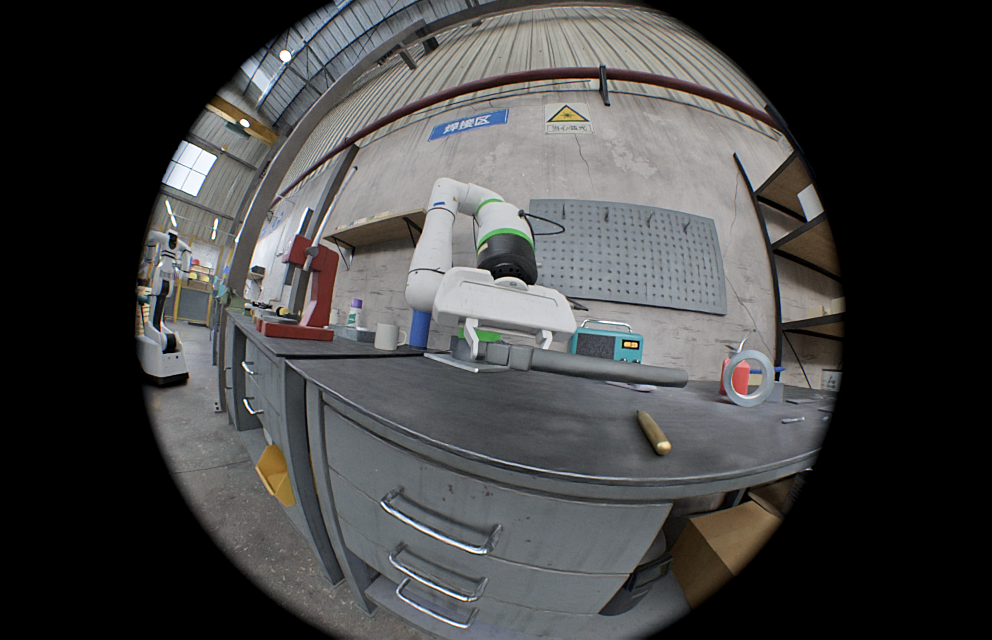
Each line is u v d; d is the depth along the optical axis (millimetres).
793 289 387
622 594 175
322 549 260
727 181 557
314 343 454
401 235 1055
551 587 117
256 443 553
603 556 112
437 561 161
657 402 295
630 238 715
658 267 669
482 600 133
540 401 294
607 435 174
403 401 216
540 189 883
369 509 200
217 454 411
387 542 186
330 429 234
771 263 445
